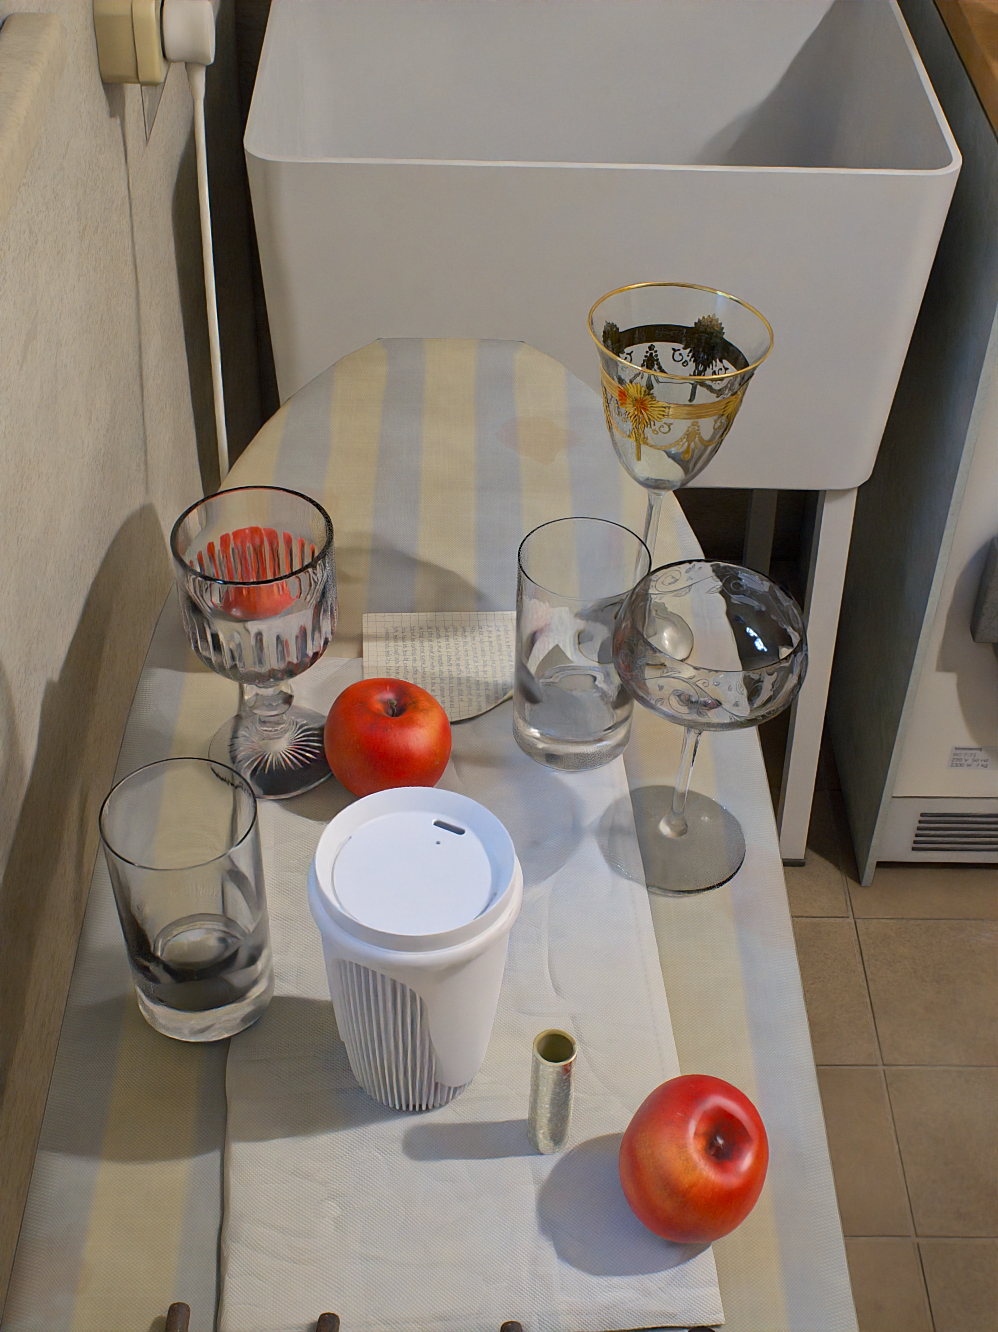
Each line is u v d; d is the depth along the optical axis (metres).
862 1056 1.957
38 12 1.025
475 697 1.050
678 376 0.923
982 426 1.739
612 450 1.242
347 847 0.791
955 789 2.057
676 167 1.542
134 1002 0.892
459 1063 0.818
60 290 1.180
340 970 0.788
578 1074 0.861
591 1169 0.826
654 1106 0.786
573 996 0.896
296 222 1.573
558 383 1.300
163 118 1.580
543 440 1.247
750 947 0.929
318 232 1.580
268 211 1.571
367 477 1.211
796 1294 0.789
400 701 0.974
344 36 1.954
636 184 1.550
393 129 2.017
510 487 1.207
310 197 1.556
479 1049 0.826
